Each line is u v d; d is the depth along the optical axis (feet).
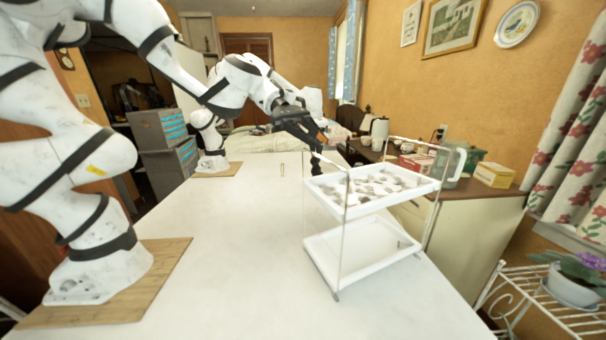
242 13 11.508
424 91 4.630
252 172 4.062
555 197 2.140
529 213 2.584
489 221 2.575
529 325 2.756
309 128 1.834
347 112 9.919
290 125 1.650
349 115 9.629
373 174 1.907
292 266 1.829
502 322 3.119
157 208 2.828
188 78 1.690
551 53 2.393
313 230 2.304
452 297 1.521
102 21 1.286
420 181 1.687
